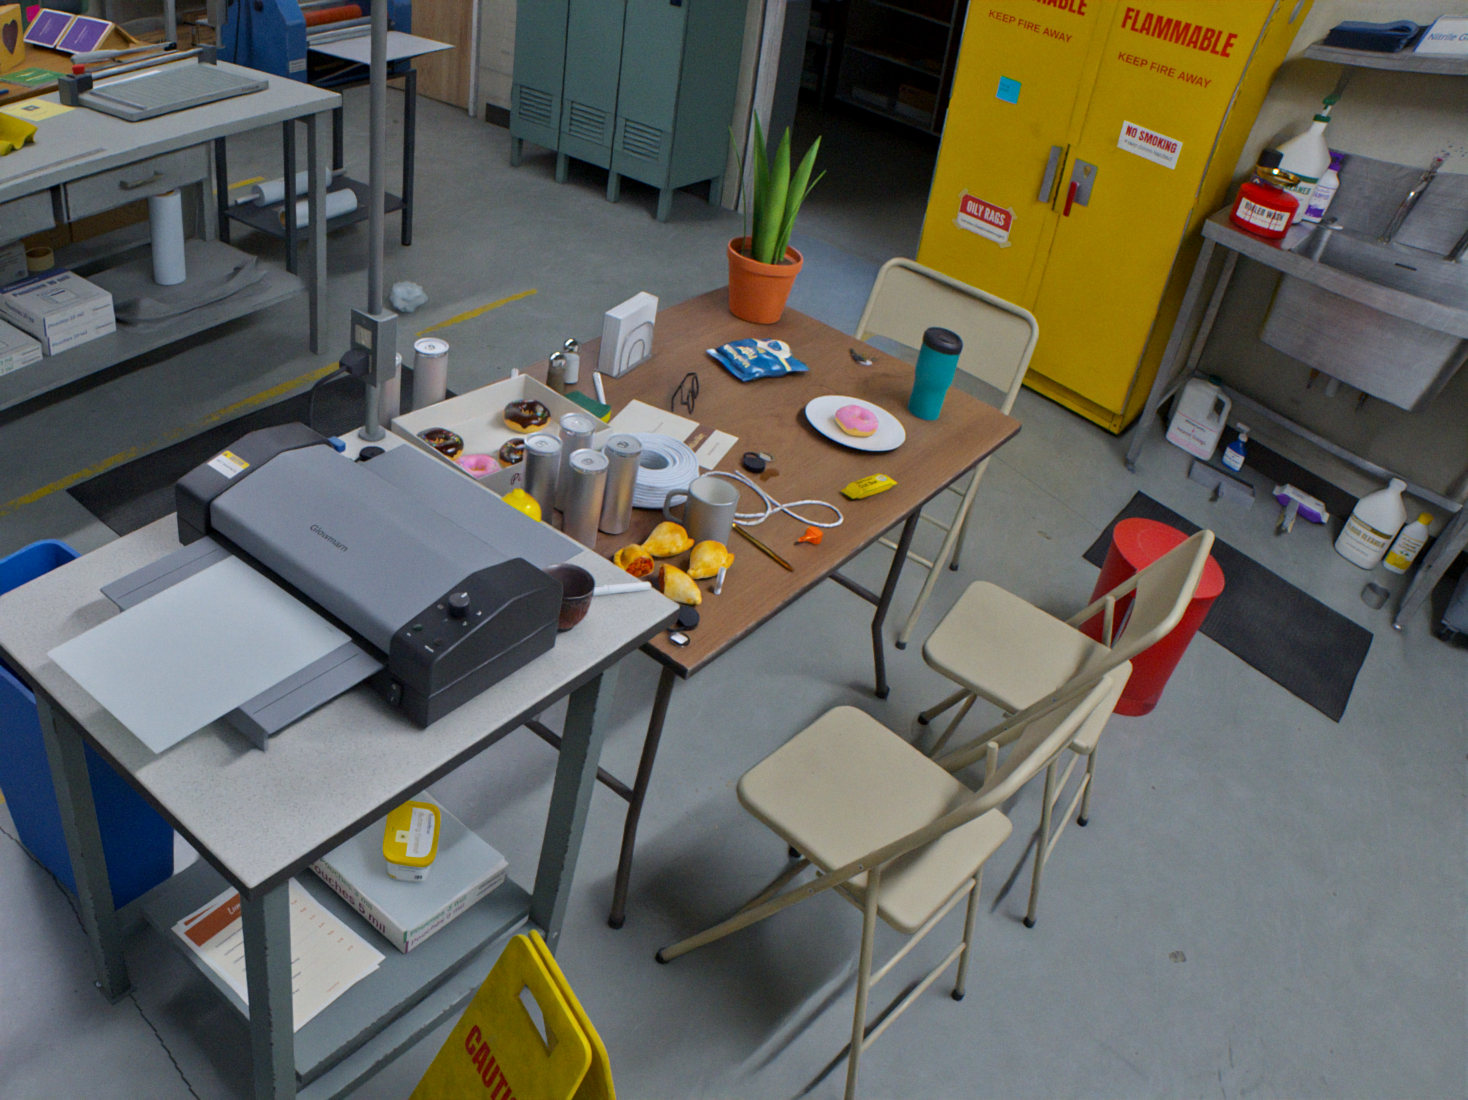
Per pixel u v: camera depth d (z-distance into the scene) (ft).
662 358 7.844
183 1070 7.065
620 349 7.520
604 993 7.353
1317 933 7.316
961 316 8.784
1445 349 8.487
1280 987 7.030
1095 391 11.847
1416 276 9.301
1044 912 7.616
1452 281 9.119
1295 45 9.440
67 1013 7.344
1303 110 9.632
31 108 10.976
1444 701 9.024
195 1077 7.032
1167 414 12.442
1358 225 9.683
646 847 8.135
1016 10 10.267
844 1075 6.873
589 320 13.502
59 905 7.911
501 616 4.749
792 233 15.667
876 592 10.012
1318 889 7.592
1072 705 5.651
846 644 9.540
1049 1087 6.698
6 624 5.397
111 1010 7.356
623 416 7.296
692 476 6.530
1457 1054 6.532
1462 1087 6.362
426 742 4.834
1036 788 8.405
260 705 4.718
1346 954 7.167
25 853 8.218
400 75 13.299
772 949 7.526
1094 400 11.911
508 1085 5.328
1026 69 10.547
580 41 14.979
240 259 13.066
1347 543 10.504
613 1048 7.086
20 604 5.492
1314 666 9.341
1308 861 7.785
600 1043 4.826
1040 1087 6.704
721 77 14.663
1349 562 10.561
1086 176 10.641
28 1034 7.243
